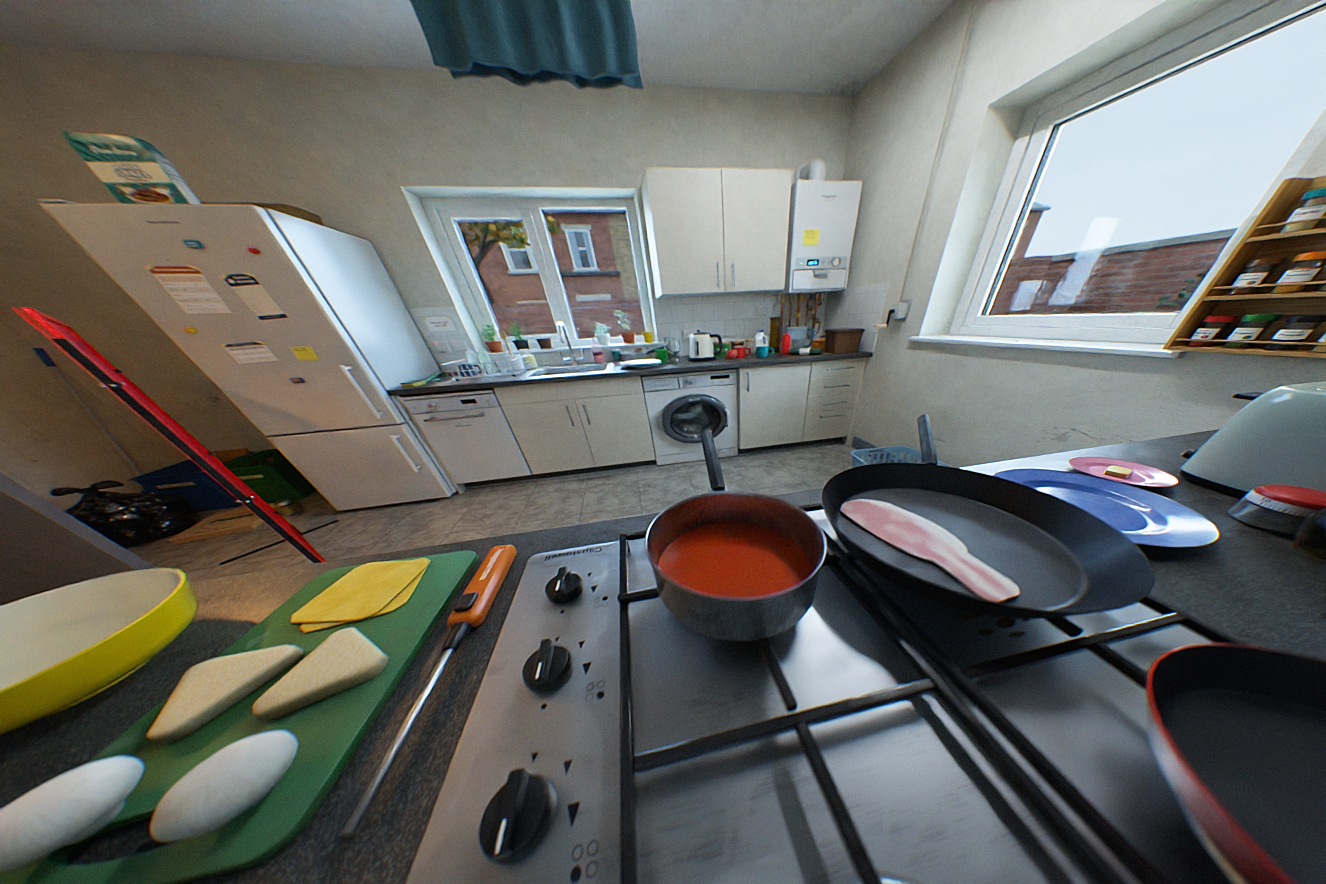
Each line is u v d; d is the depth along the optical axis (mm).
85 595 317
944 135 1427
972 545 328
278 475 2013
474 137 1644
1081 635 274
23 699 228
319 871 177
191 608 312
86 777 188
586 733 226
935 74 1413
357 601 338
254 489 2027
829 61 1579
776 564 301
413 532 1716
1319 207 692
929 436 494
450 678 271
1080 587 275
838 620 298
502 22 690
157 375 1903
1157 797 184
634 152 1792
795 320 2475
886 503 402
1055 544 324
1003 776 195
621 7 712
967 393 1554
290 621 323
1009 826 176
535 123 1659
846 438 2511
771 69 1611
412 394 1769
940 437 1742
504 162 1713
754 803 190
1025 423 1345
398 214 1739
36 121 1371
